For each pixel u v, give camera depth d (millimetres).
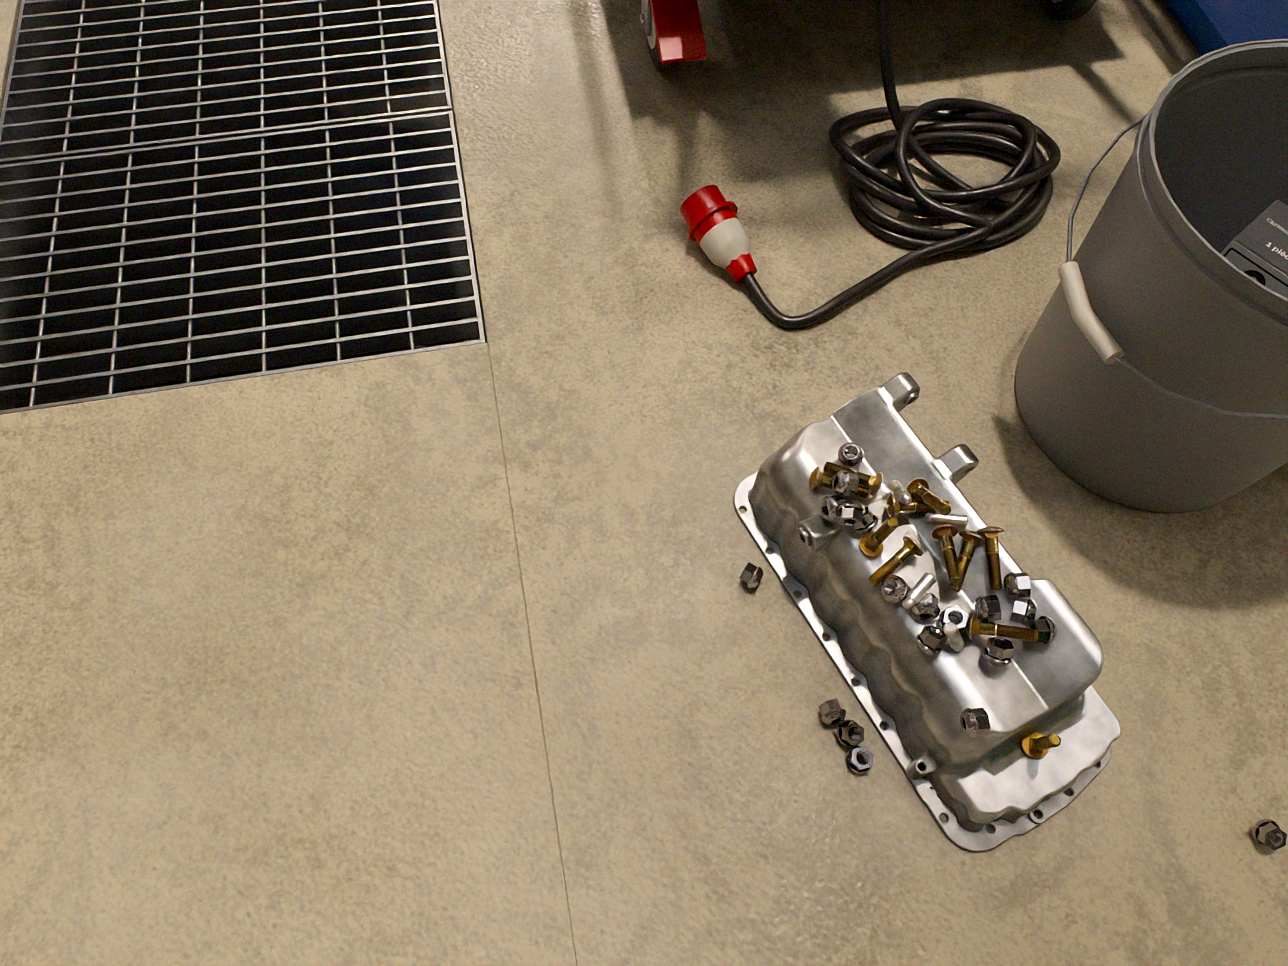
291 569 904
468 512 937
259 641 870
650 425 989
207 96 1234
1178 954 762
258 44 1282
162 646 866
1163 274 724
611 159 1170
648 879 781
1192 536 940
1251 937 769
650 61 1257
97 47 1274
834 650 871
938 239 1099
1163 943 766
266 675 855
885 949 760
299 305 1064
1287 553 933
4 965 743
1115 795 820
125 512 929
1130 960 759
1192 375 756
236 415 984
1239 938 769
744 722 844
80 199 1139
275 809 801
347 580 900
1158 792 822
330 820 798
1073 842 801
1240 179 898
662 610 892
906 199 1104
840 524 827
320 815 800
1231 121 843
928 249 1081
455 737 832
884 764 829
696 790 815
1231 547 935
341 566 907
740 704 851
